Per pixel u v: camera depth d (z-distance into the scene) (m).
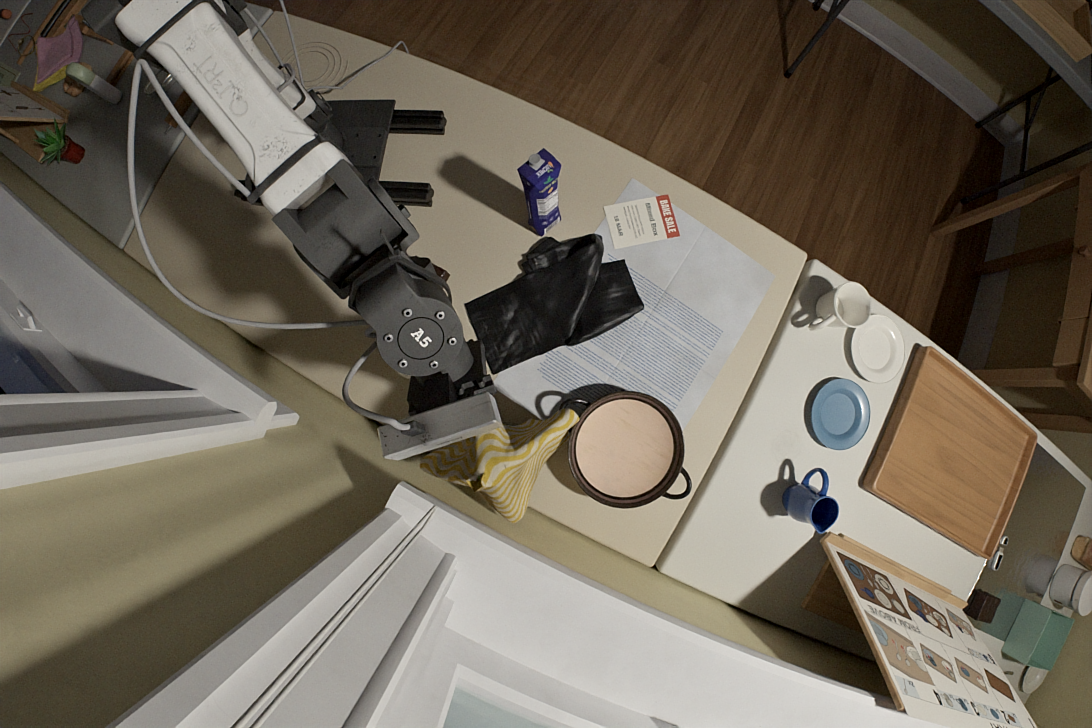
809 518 0.533
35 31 0.657
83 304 0.362
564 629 0.352
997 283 1.300
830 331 0.629
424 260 0.324
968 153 1.423
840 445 0.607
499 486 0.425
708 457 0.618
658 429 0.594
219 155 0.637
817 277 0.633
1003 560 0.610
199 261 0.627
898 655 0.401
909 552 0.612
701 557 0.610
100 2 0.155
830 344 0.628
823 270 0.634
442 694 0.270
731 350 0.625
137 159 0.636
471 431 0.285
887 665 0.377
